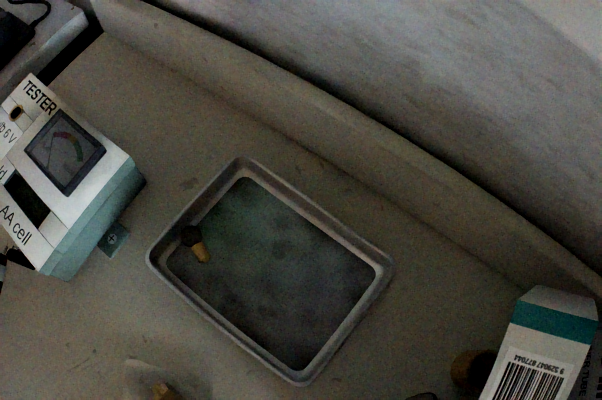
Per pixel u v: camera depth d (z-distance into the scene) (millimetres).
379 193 279
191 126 299
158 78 317
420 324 245
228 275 250
